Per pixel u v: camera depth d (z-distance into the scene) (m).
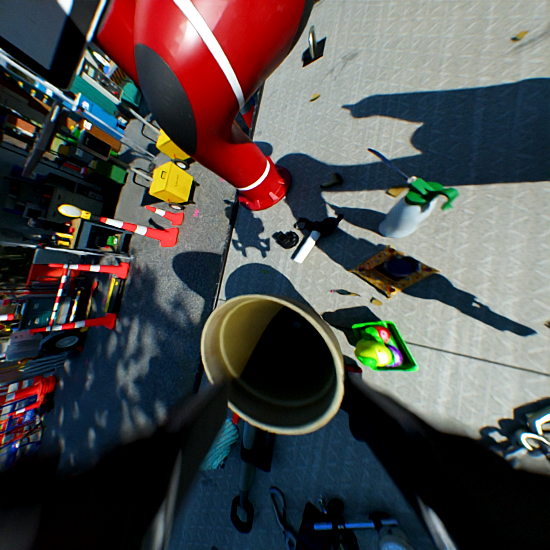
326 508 0.316
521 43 0.300
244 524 0.390
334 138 0.450
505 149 0.290
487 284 0.277
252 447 0.393
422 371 0.299
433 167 0.336
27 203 3.378
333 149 0.447
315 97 0.497
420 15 0.391
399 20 0.413
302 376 0.288
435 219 0.322
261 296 0.242
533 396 0.239
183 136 0.259
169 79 0.190
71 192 3.771
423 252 0.323
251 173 0.405
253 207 0.535
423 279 0.317
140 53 0.180
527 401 0.241
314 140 0.480
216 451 0.410
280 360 0.349
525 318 0.253
